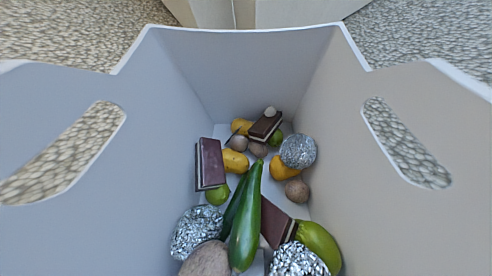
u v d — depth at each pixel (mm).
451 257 109
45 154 416
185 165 270
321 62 250
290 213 313
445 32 651
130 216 169
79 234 134
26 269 117
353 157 172
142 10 854
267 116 342
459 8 717
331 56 220
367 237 164
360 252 177
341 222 204
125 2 879
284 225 201
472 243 101
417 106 114
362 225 168
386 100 134
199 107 340
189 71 270
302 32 214
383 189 139
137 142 173
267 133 309
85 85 136
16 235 112
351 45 182
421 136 112
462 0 742
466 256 104
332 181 217
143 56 192
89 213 137
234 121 363
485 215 95
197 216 249
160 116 209
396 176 128
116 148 152
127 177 163
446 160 103
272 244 197
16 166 109
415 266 128
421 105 113
